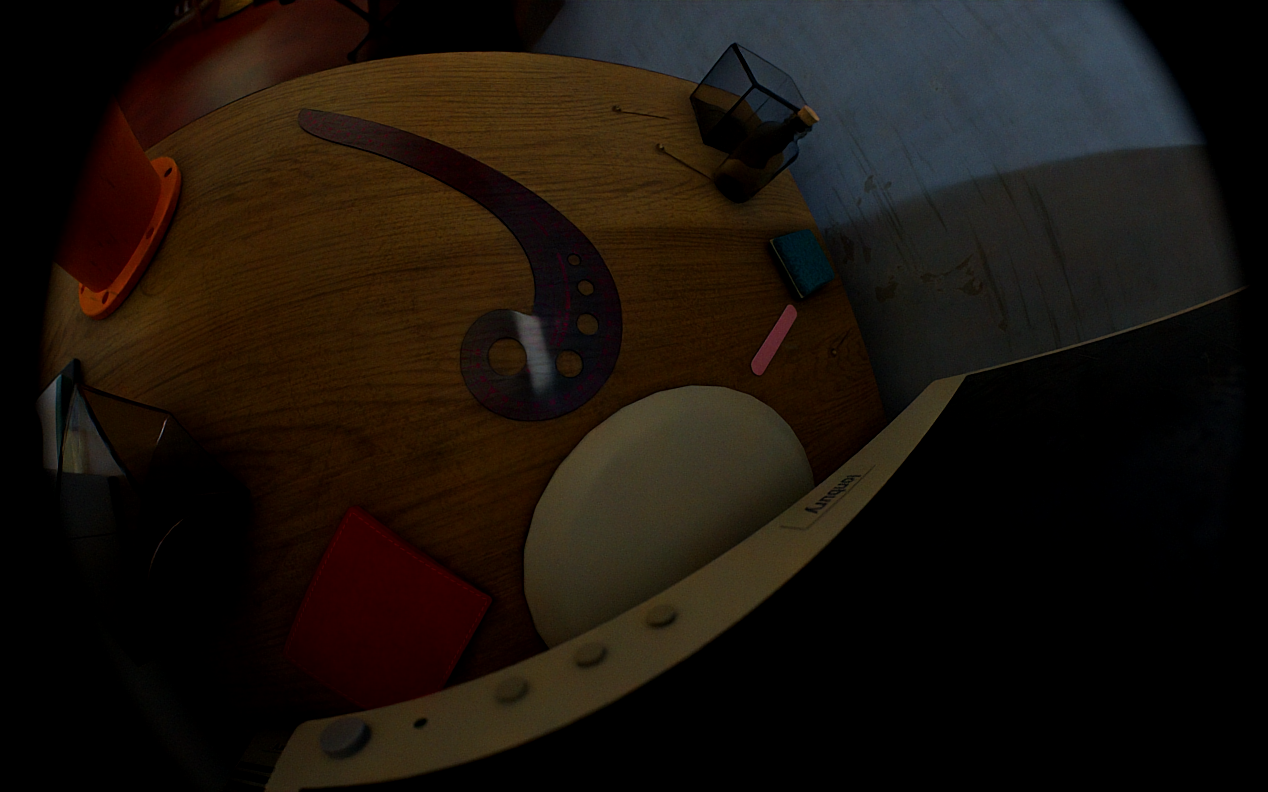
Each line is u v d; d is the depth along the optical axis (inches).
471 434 6.09
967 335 9.95
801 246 11.08
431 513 5.47
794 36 10.80
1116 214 3.48
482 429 6.20
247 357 4.07
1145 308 3.34
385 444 5.31
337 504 4.66
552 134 8.11
